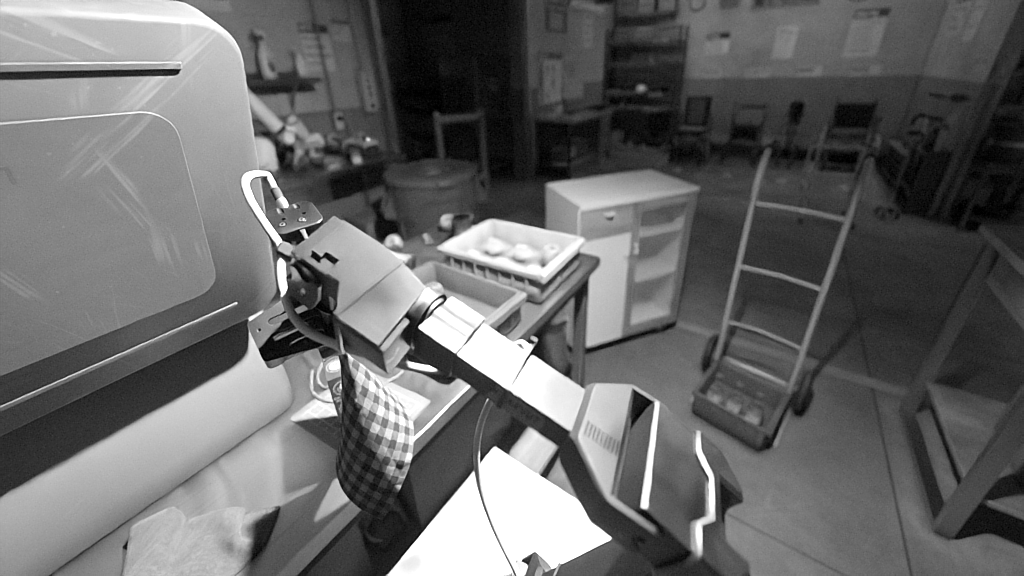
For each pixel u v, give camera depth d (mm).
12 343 412
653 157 7173
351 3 3140
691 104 6586
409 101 6702
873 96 5829
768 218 4234
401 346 286
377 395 507
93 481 571
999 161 3512
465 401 859
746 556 1356
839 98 6052
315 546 592
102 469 577
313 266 288
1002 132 3465
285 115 2930
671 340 2425
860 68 5796
